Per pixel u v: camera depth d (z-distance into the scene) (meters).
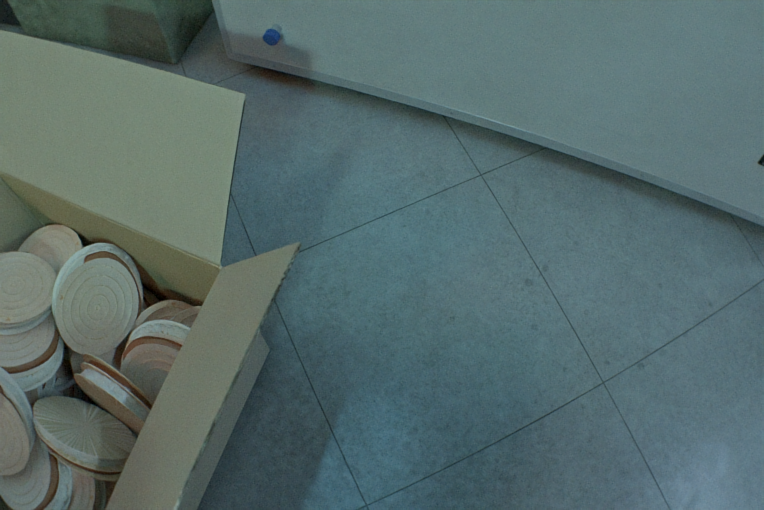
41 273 0.761
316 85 1.176
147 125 0.649
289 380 0.944
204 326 0.617
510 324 0.976
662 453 0.881
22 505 0.678
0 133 0.726
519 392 0.931
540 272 1.011
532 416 0.915
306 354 0.961
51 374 0.724
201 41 1.236
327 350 0.963
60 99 0.674
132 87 0.637
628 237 1.035
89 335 0.759
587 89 0.897
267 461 0.893
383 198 1.071
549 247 1.030
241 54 1.120
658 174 0.995
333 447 0.902
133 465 0.569
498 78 0.951
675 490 0.855
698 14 0.693
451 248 1.031
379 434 0.909
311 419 0.919
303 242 1.040
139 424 0.726
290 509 0.863
